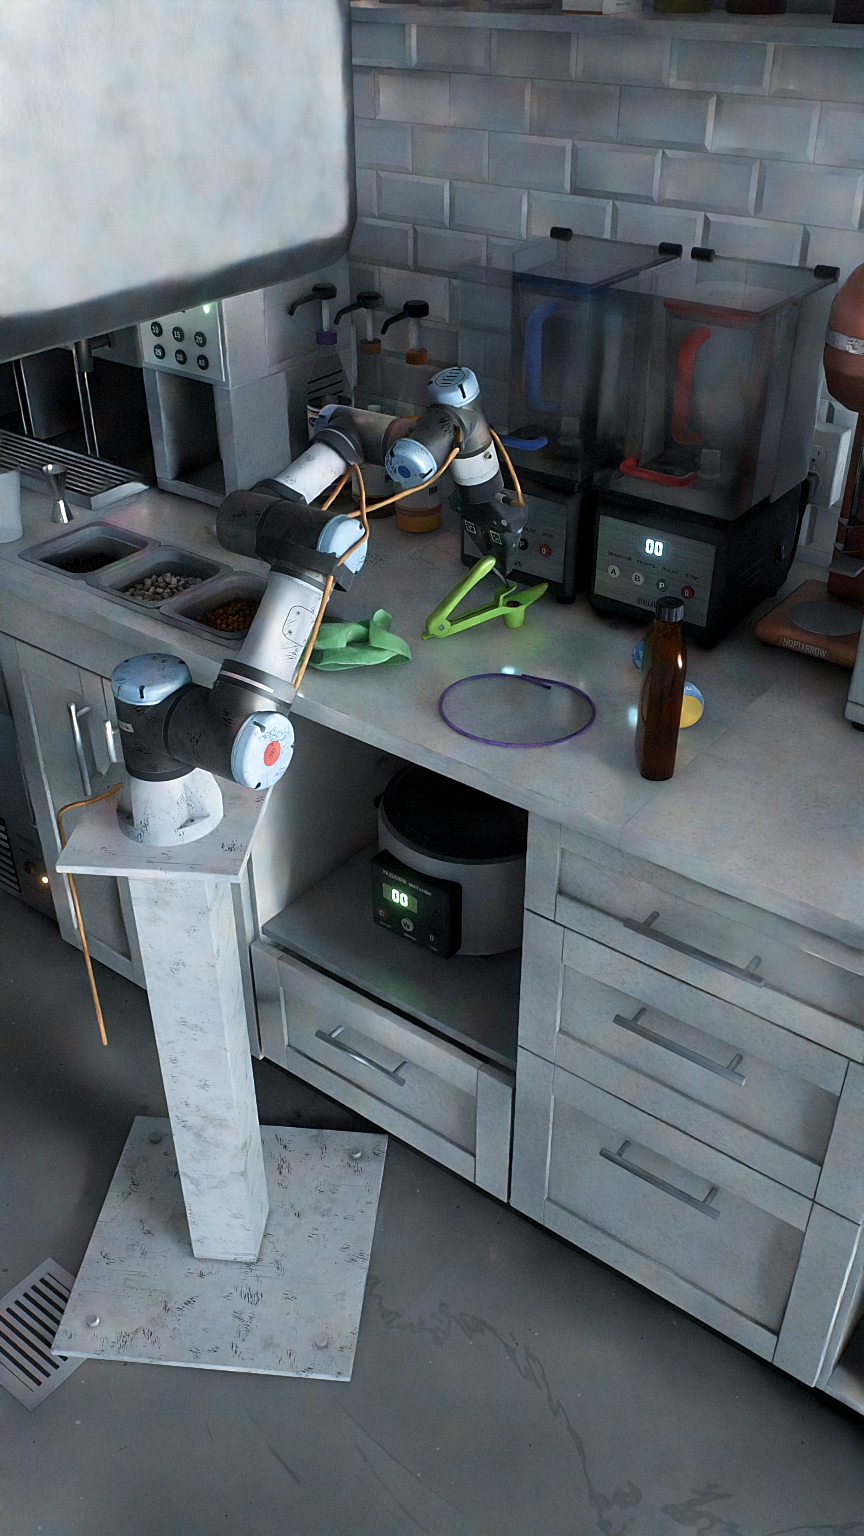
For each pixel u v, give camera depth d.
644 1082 1.638
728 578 1.713
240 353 2.017
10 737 2.313
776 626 1.753
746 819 1.446
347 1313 1.925
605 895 1.538
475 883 1.883
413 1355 1.884
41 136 0.085
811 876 1.360
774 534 1.798
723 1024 1.506
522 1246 2.038
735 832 1.425
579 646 1.786
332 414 1.606
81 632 1.962
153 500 2.234
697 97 1.797
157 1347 1.880
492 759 1.549
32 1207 2.101
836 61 1.668
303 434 2.200
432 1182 2.142
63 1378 1.852
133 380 2.372
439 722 1.620
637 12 1.678
